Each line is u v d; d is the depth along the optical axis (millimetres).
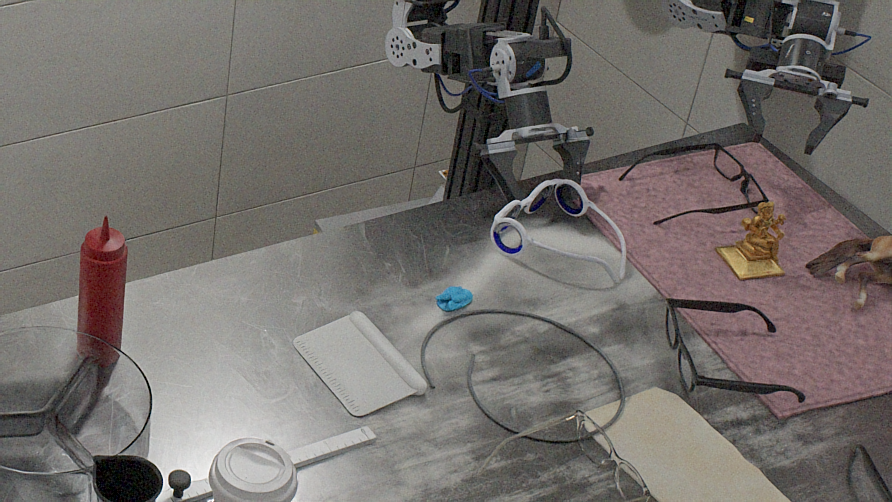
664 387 1954
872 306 2070
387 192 3325
